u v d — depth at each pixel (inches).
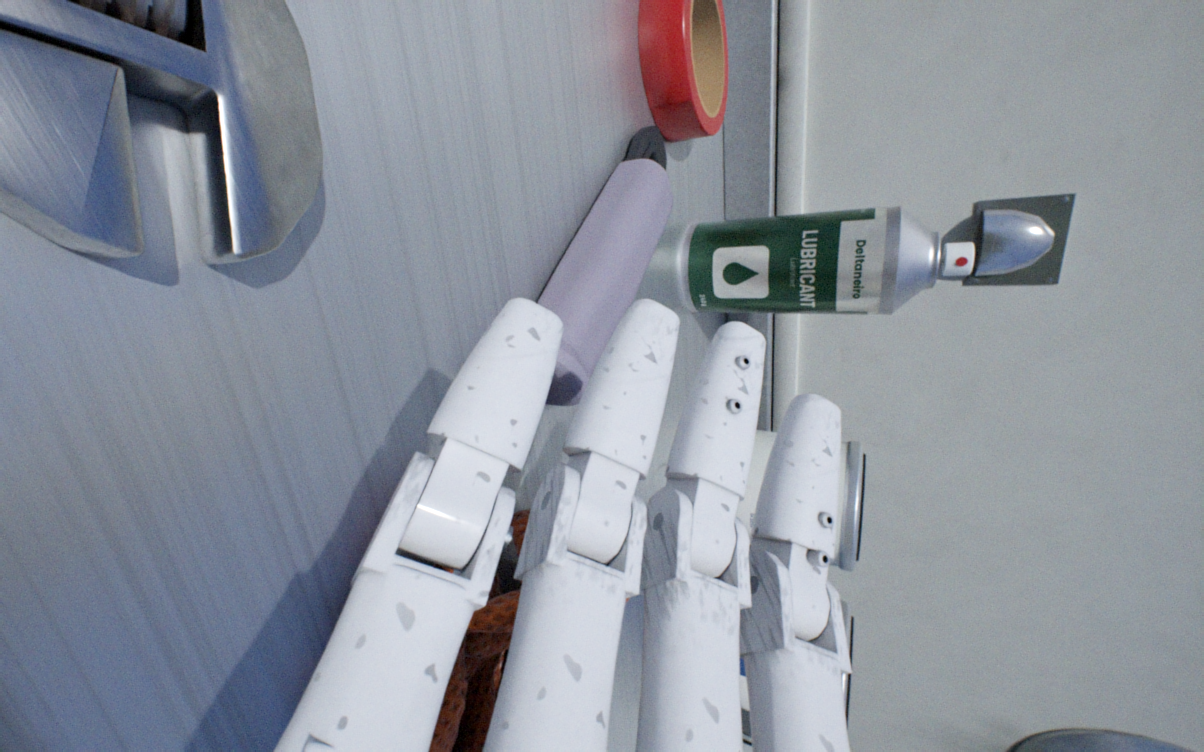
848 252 10.76
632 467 2.74
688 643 2.46
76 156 2.57
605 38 8.50
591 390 2.95
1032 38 22.31
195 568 3.63
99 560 3.16
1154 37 20.52
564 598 2.25
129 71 2.82
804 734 2.51
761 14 13.95
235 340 3.76
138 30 2.74
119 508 3.23
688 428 3.24
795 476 3.32
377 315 4.85
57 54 2.49
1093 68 21.66
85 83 2.58
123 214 2.74
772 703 2.65
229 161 3.16
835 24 25.74
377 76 4.68
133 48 2.72
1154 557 26.05
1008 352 26.44
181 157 3.40
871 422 31.18
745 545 2.98
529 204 6.91
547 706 1.97
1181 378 23.36
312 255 4.24
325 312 4.38
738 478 3.09
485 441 2.35
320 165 3.67
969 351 27.32
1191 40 20.06
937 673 34.27
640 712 2.43
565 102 7.54
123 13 2.79
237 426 3.81
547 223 7.33
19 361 2.80
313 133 3.61
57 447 2.96
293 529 4.25
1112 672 28.77
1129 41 20.90
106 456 3.15
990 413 27.75
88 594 3.12
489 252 6.24
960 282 26.53
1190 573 25.50
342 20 4.34
